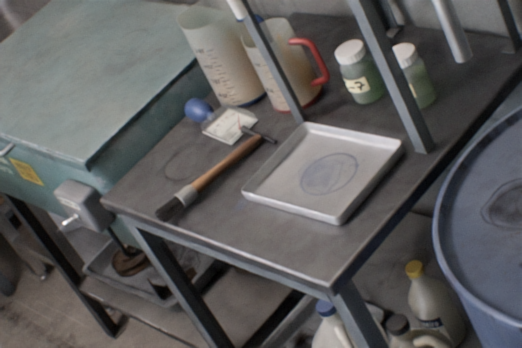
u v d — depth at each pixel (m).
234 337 2.745
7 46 2.893
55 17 2.906
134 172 2.278
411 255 2.645
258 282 2.865
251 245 1.933
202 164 2.194
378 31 1.779
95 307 3.271
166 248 2.483
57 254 3.148
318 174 2.003
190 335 2.819
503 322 1.535
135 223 2.249
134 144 2.358
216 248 1.994
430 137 1.917
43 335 3.458
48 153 2.376
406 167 1.917
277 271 1.874
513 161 1.799
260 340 3.030
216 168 2.114
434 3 1.487
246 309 2.805
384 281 2.616
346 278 1.795
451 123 1.958
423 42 2.194
